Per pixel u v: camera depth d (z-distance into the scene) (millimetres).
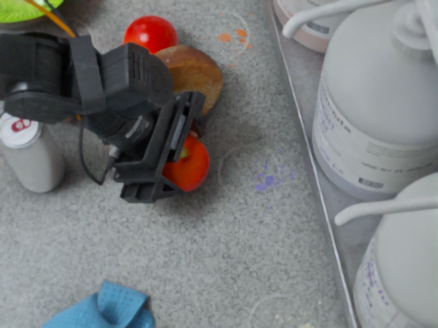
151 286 1125
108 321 1092
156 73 993
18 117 978
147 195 1078
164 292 1122
